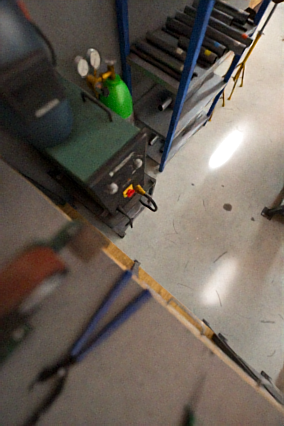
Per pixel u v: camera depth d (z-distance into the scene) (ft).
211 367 1.156
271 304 3.988
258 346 3.694
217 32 2.742
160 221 4.492
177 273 4.089
